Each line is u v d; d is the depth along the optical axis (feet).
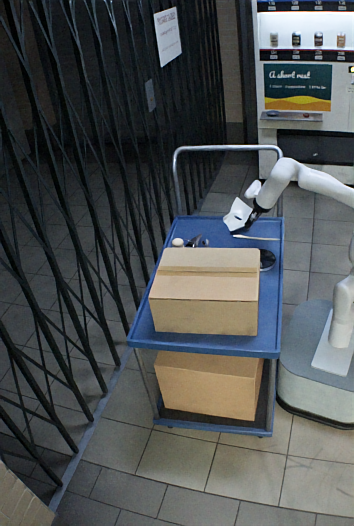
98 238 5.868
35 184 13.221
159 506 4.992
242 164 12.428
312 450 5.338
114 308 8.118
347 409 5.192
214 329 4.378
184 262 4.620
